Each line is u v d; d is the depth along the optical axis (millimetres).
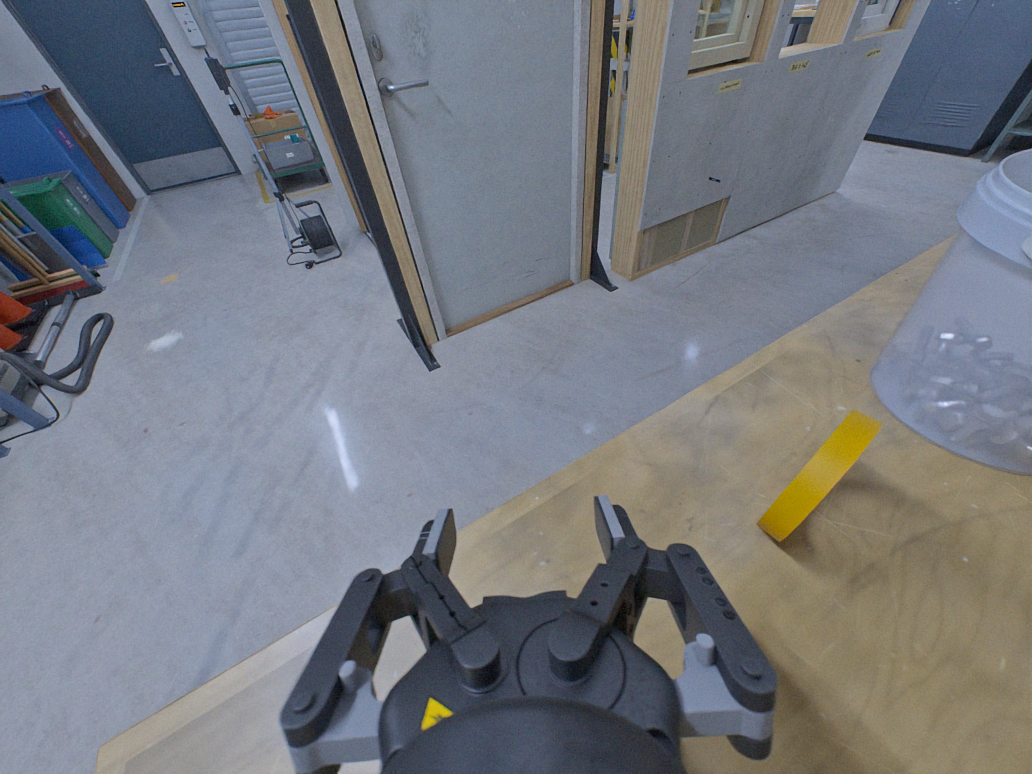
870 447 355
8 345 2165
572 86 1578
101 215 3188
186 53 3661
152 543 1284
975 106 2906
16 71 3243
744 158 2052
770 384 417
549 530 323
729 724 103
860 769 215
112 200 3438
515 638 121
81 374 1908
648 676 106
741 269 2178
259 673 268
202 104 3927
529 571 302
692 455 363
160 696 985
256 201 3678
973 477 327
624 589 131
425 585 140
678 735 97
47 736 946
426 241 1641
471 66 1353
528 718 74
